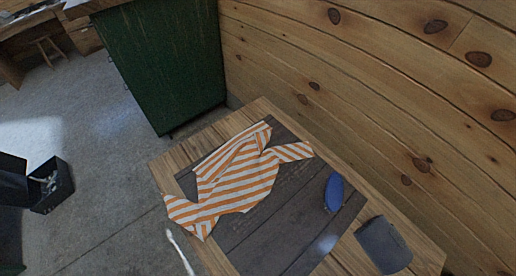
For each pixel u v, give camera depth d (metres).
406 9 0.281
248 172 0.497
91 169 1.016
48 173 0.950
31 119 1.294
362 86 0.465
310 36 0.511
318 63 0.546
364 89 0.464
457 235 0.391
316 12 0.448
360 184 0.493
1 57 1.446
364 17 0.358
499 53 0.193
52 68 1.813
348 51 0.442
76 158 1.060
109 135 1.194
